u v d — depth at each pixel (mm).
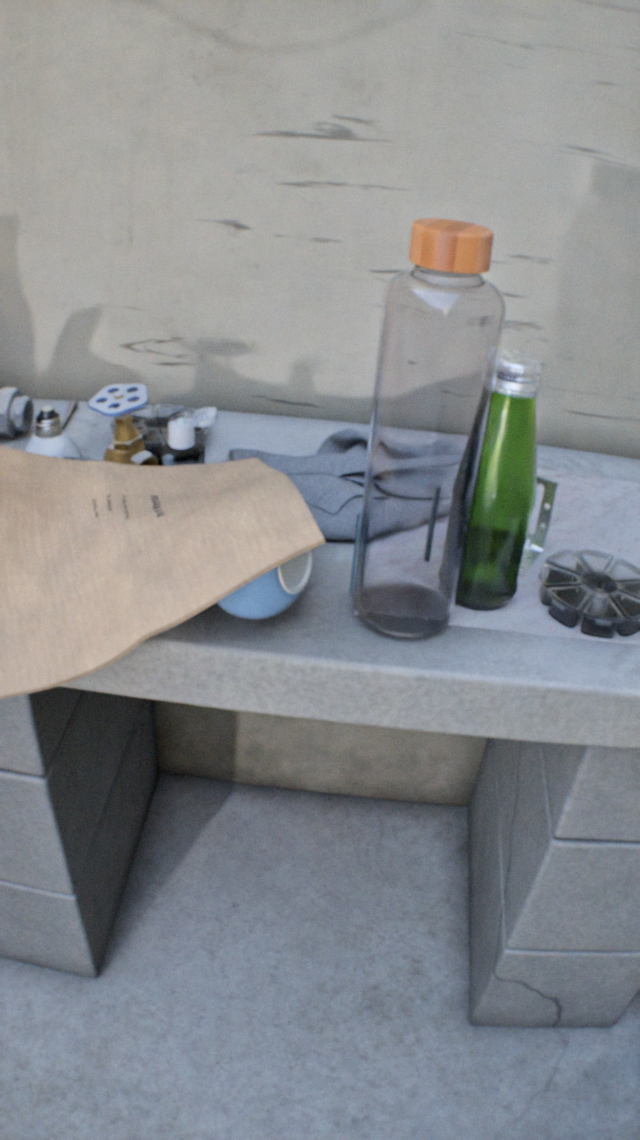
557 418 949
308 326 919
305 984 1040
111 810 1045
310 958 1075
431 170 808
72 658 583
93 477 697
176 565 598
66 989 996
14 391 874
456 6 702
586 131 762
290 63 755
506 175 801
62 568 629
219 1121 863
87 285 911
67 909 919
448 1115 883
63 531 649
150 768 1256
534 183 802
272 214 851
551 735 640
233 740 1278
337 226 853
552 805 786
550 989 927
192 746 1295
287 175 826
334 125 790
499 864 995
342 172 819
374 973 1060
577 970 899
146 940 1077
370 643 642
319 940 1101
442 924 1132
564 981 914
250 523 596
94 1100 867
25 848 859
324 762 1285
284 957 1074
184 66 763
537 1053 957
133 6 724
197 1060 932
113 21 735
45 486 670
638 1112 872
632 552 777
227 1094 896
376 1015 1005
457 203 825
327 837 1255
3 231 878
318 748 1270
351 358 936
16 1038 923
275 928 1113
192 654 629
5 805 821
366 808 1308
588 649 651
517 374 580
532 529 798
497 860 1008
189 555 599
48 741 791
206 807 1288
